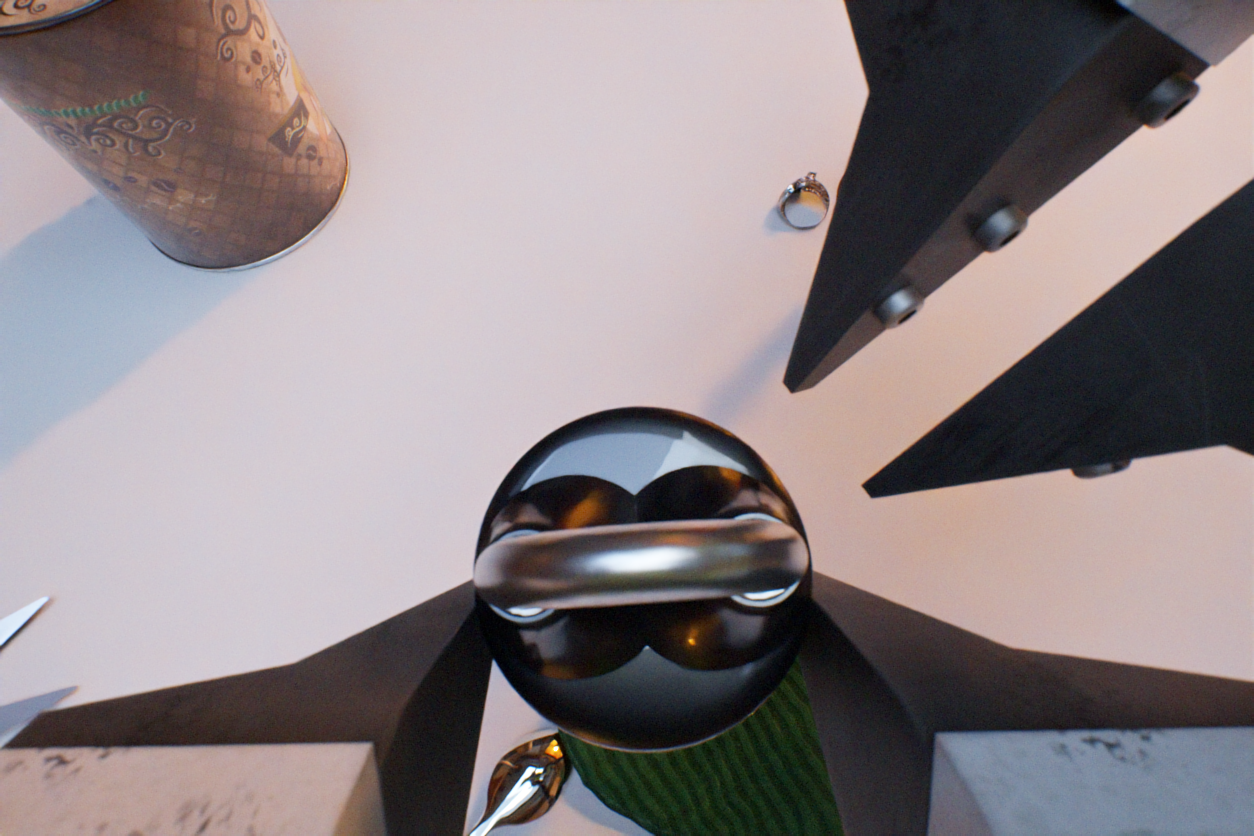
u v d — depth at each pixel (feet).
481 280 1.032
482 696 0.360
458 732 0.310
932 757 0.209
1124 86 0.253
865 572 0.835
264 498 0.921
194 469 0.943
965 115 0.252
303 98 0.983
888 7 0.262
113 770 0.208
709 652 0.330
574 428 0.366
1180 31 0.240
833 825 0.660
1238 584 0.804
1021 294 0.967
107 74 0.756
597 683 0.333
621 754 0.760
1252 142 1.041
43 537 0.919
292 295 1.043
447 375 0.974
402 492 0.912
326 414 0.963
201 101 0.833
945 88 0.255
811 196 1.054
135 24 0.734
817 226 1.032
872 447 0.895
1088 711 0.224
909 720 0.225
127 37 0.738
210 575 0.885
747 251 1.023
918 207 0.278
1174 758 0.194
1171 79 0.269
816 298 0.335
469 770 0.327
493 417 0.945
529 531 0.319
